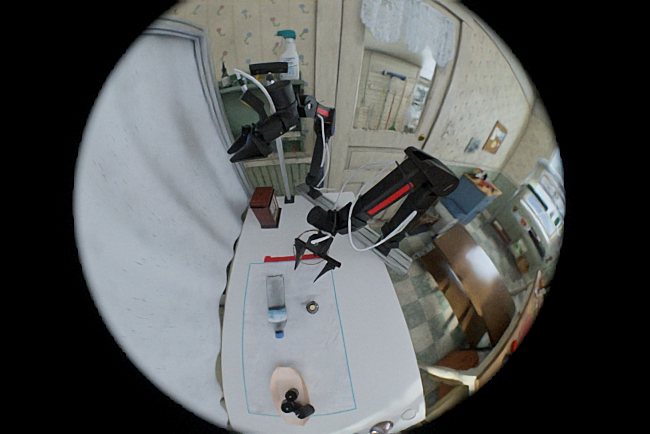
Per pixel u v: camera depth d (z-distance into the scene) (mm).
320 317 358
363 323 342
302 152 824
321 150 559
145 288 127
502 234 1185
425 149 886
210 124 374
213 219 410
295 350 283
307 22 316
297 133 665
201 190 345
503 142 833
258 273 452
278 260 495
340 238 577
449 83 501
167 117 190
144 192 163
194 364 138
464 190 1196
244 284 418
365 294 410
